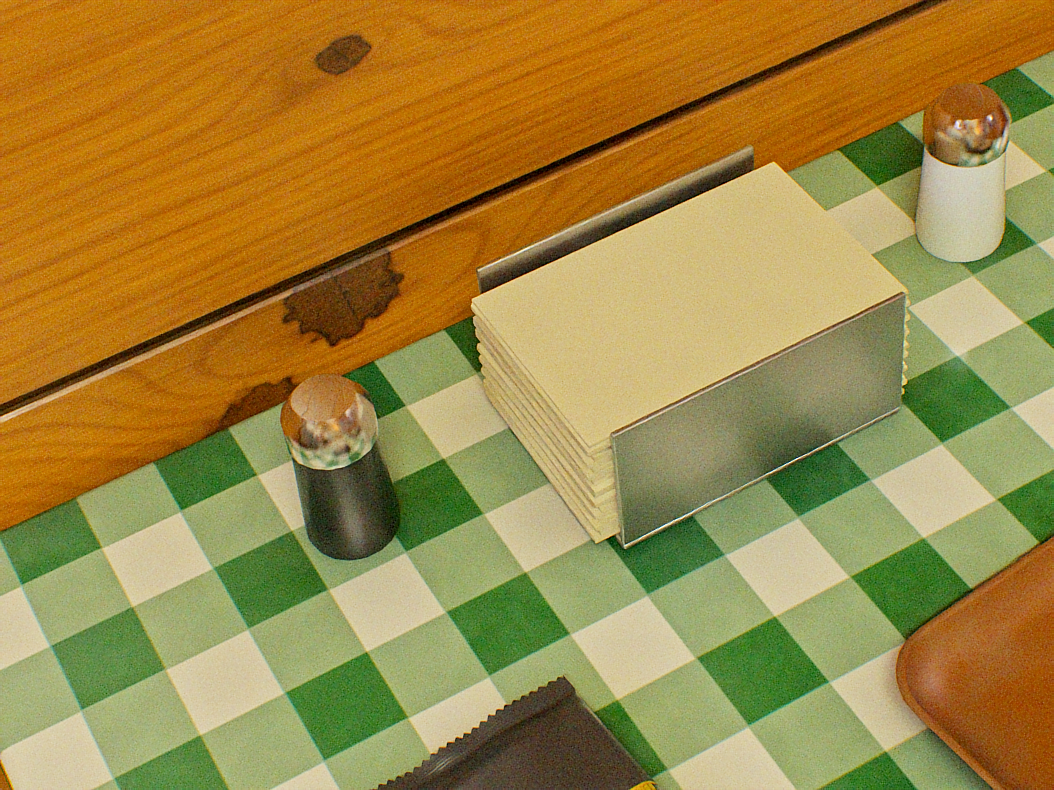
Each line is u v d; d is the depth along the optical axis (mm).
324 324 999
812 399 910
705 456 896
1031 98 1098
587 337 910
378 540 917
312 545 929
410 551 921
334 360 1017
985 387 957
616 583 898
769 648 866
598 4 962
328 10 887
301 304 983
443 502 940
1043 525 898
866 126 1110
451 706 861
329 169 941
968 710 831
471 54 942
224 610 908
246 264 951
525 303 929
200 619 906
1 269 884
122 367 951
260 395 1006
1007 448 930
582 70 982
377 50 914
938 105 972
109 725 871
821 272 925
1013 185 1051
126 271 918
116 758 859
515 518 929
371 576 914
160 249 920
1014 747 817
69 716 876
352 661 882
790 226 948
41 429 949
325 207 954
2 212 867
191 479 964
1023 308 990
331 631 894
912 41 1087
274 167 925
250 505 950
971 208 992
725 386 873
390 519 919
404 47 920
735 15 1011
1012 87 1106
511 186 1005
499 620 890
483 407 979
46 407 943
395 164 959
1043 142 1072
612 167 1032
